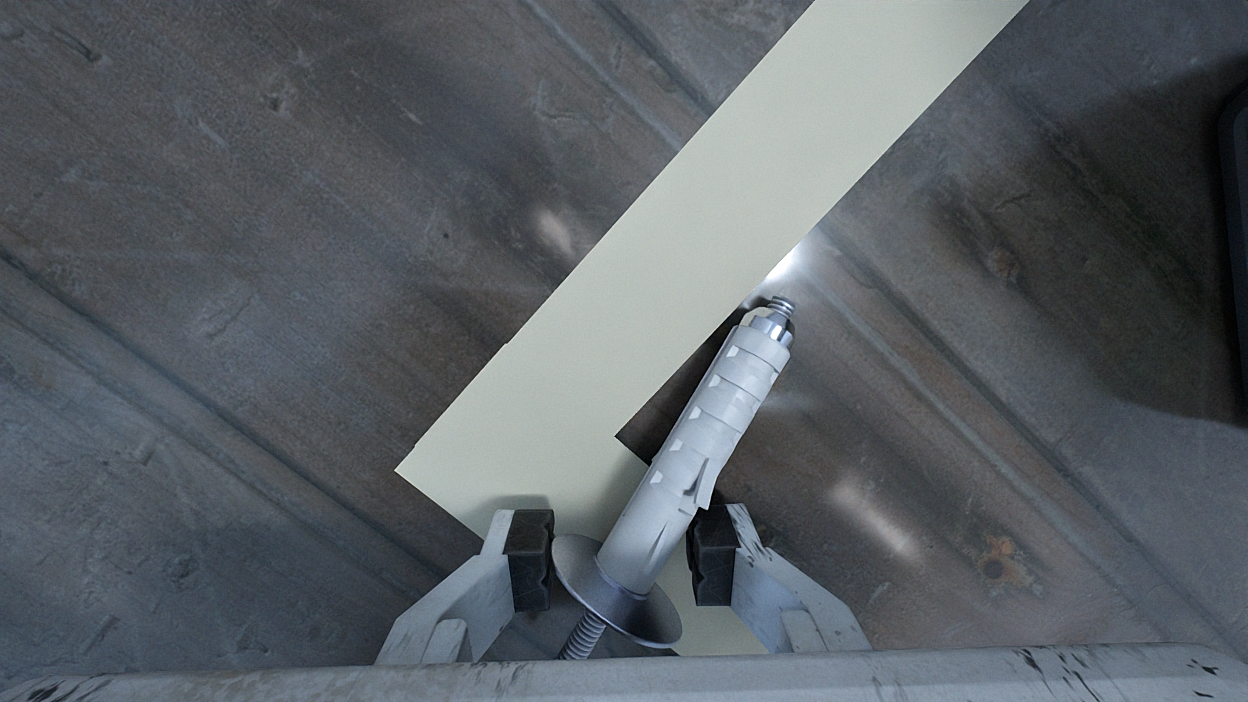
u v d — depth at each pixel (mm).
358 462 123
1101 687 64
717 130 111
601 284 117
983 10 109
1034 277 121
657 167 113
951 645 140
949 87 112
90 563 125
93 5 102
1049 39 111
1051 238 120
